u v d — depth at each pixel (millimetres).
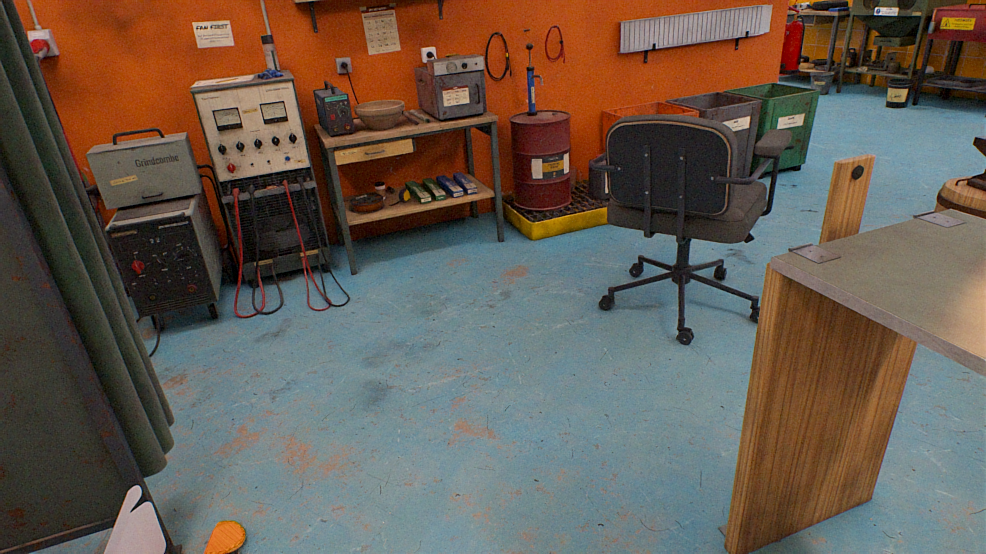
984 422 2061
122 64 3172
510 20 3799
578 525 1811
